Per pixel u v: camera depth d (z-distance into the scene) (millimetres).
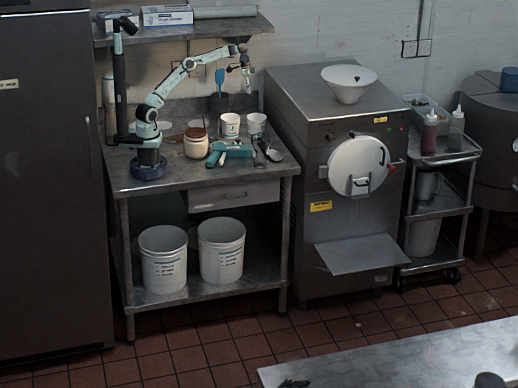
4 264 3282
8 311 3382
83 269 3408
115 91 3286
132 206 4219
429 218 3979
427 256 4225
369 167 3656
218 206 3570
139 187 3374
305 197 3671
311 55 4166
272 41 4063
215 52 3512
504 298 4149
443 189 4228
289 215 3709
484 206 4257
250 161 3612
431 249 4218
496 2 4378
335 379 2359
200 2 3858
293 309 4029
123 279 3591
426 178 4049
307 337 3837
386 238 3859
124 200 3398
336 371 2390
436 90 4504
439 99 4536
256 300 4089
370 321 3956
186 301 3728
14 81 2971
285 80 3922
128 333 3714
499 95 4163
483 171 4188
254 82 4131
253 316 3971
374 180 3703
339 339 3829
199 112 4068
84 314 3506
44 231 3274
